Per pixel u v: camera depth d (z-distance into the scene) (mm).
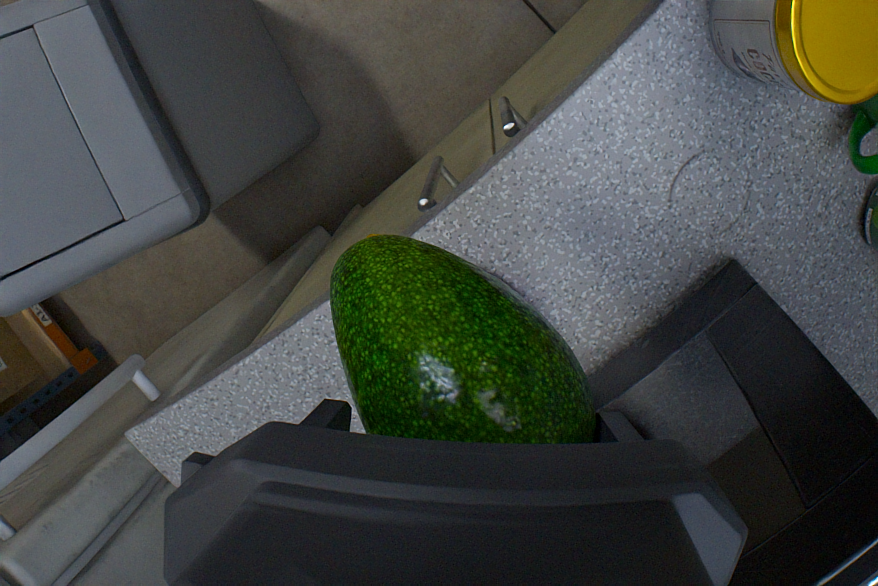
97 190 716
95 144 738
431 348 157
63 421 552
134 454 543
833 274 319
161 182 754
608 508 77
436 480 93
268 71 1266
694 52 367
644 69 378
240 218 1429
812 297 324
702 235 359
